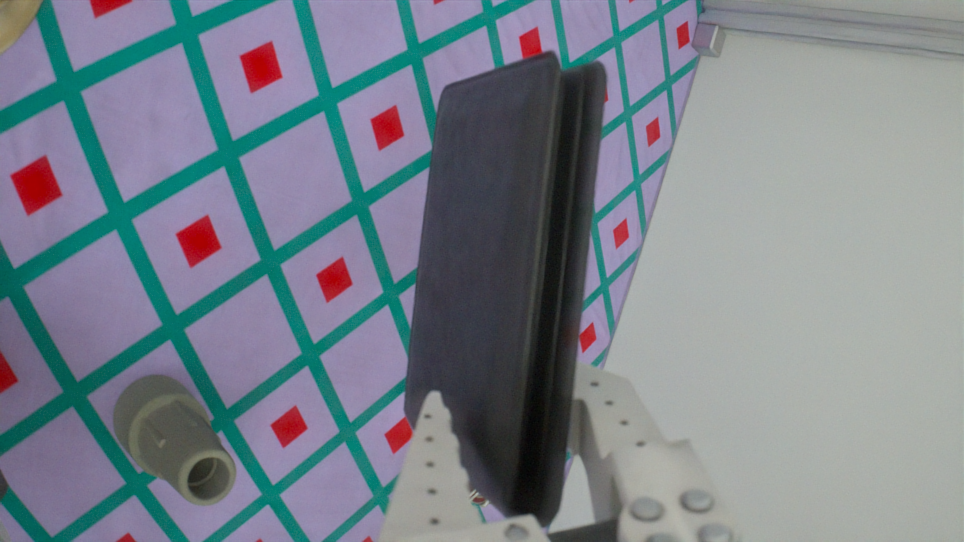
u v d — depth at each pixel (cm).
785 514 43.7
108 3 23.9
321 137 32.6
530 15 42.7
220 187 28.8
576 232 18.3
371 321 36.1
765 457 45.8
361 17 33.5
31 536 21.4
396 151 36.2
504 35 41.2
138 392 25.3
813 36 53.0
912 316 44.4
